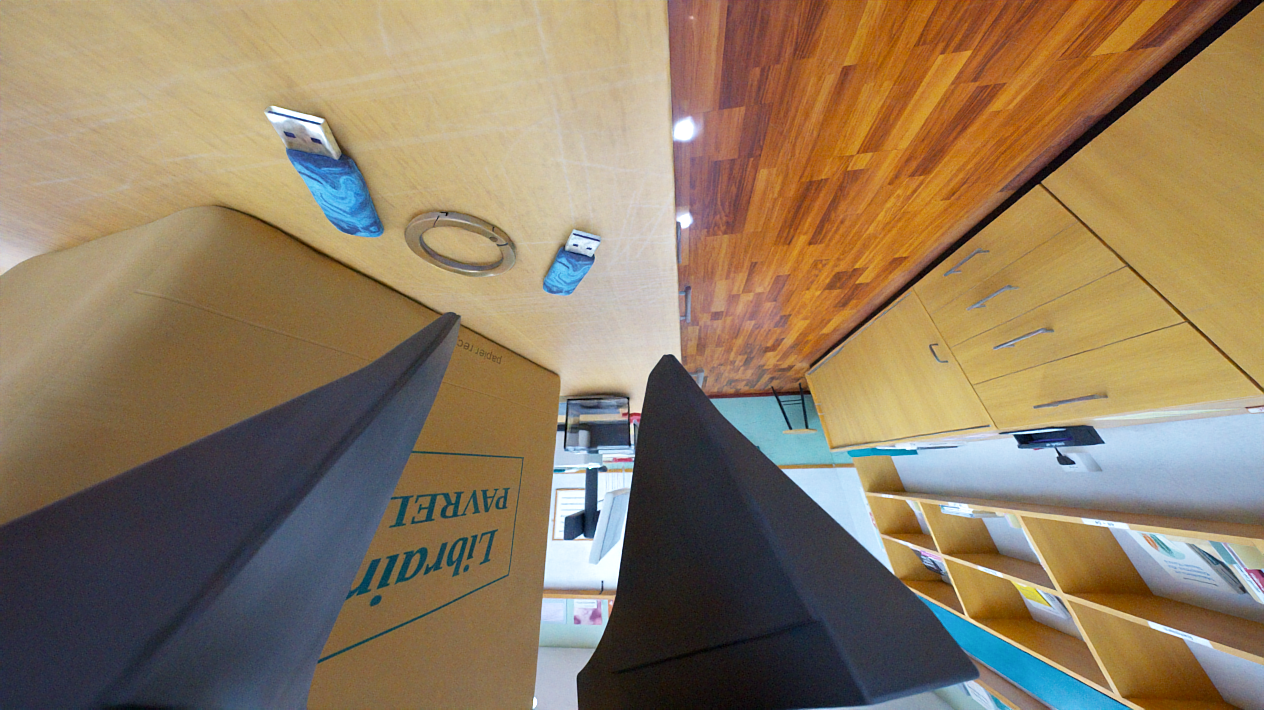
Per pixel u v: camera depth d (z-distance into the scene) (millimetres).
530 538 251
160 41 77
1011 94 801
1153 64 746
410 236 135
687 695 57
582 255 147
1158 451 1064
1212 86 652
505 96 90
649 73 86
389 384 51
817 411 2677
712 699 52
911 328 1544
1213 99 652
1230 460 926
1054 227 937
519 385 275
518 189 120
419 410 68
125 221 130
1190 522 945
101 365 90
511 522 234
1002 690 1629
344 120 95
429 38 78
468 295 189
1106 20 670
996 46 708
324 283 147
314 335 140
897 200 1113
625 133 101
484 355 239
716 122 851
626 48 80
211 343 110
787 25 668
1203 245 683
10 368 92
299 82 86
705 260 1410
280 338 129
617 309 210
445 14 74
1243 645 797
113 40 77
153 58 80
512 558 228
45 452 80
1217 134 652
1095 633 1084
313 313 142
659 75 86
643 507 83
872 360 1873
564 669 2623
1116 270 821
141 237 118
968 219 1206
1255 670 922
